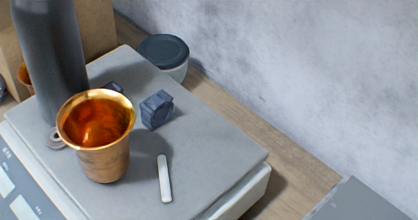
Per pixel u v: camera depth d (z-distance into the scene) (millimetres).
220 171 520
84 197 485
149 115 535
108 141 519
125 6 887
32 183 524
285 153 674
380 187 617
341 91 580
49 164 513
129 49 665
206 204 489
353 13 498
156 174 513
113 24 779
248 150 543
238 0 634
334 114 613
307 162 664
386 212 432
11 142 561
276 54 637
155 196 492
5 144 561
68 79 498
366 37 502
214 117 578
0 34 598
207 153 537
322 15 535
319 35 557
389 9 457
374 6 470
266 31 627
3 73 690
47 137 531
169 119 572
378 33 486
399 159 561
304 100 645
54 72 480
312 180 641
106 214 473
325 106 618
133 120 443
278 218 596
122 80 618
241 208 557
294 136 708
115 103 471
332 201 431
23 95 701
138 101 591
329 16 528
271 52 643
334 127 627
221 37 711
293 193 625
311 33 565
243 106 738
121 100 465
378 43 494
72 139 464
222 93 756
